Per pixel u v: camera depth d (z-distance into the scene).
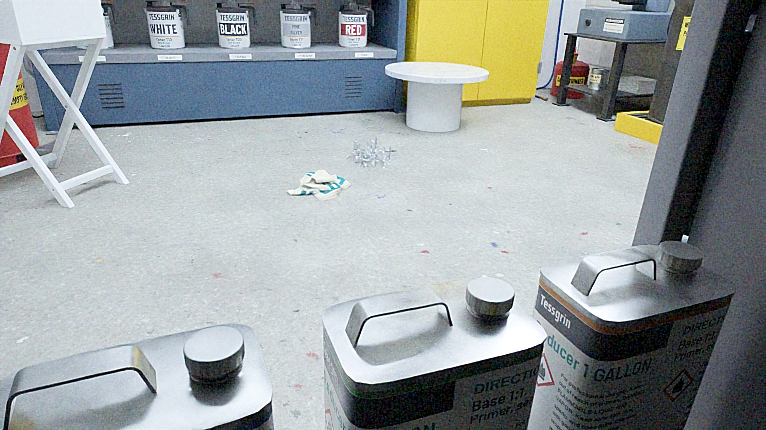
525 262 1.477
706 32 0.548
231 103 2.755
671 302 0.460
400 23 2.919
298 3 2.861
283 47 2.909
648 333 0.451
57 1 1.549
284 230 1.608
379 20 3.163
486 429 0.417
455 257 1.489
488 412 0.410
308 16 2.867
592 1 3.815
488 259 1.485
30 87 2.777
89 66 1.779
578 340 0.462
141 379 0.348
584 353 0.458
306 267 1.407
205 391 0.340
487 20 3.107
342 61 2.890
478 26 3.101
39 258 1.399
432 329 0.410
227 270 1.378
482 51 3.180
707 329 0.486
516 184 2.058
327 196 1.848
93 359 0.327
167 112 2.654
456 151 2.437
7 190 1.817
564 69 3.391
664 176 0.617
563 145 2.596
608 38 3.062
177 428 0.313
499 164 2.282
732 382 0.612
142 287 1.289
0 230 1.540
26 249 1.441
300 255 1.467
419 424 0.386
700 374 0.517
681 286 0.484
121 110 2.571
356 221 1.688
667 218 0.623
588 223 1.740
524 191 1.991
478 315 0.423
